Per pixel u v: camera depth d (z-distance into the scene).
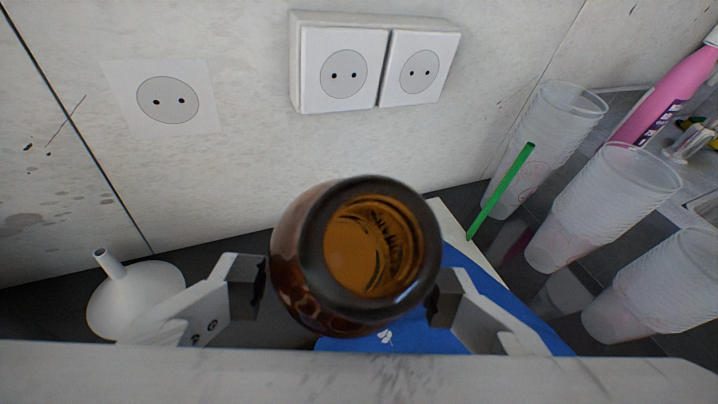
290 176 0.419
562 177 0.641
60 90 0.244
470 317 0.103
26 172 0.276
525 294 0.474
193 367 0.060
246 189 0.402
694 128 0.597
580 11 0.421
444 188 0.620
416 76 0.332
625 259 0.561
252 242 0.456
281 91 0.324
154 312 0.079
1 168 0.265
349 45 0.275
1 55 0.214
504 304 0.453
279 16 0.272
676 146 0.627
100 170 0.305
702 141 0.594
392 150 0.468
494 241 0.541
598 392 0.067
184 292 0.088
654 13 0.493
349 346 0.365
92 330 0.336
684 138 0.613
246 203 0.421
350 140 0.417
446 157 0.543
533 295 0.475
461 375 0.066
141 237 0.387
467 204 0.597
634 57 0.563
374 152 0.454
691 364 0.078
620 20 0.470
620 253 0.567
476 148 0.562
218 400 0.055
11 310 0.287
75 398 0.052
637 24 0.495
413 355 0.071
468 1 0.339
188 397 0.055
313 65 0.275
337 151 0.422
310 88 0.290
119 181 0.321
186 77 0.276
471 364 0.070
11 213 0.297
